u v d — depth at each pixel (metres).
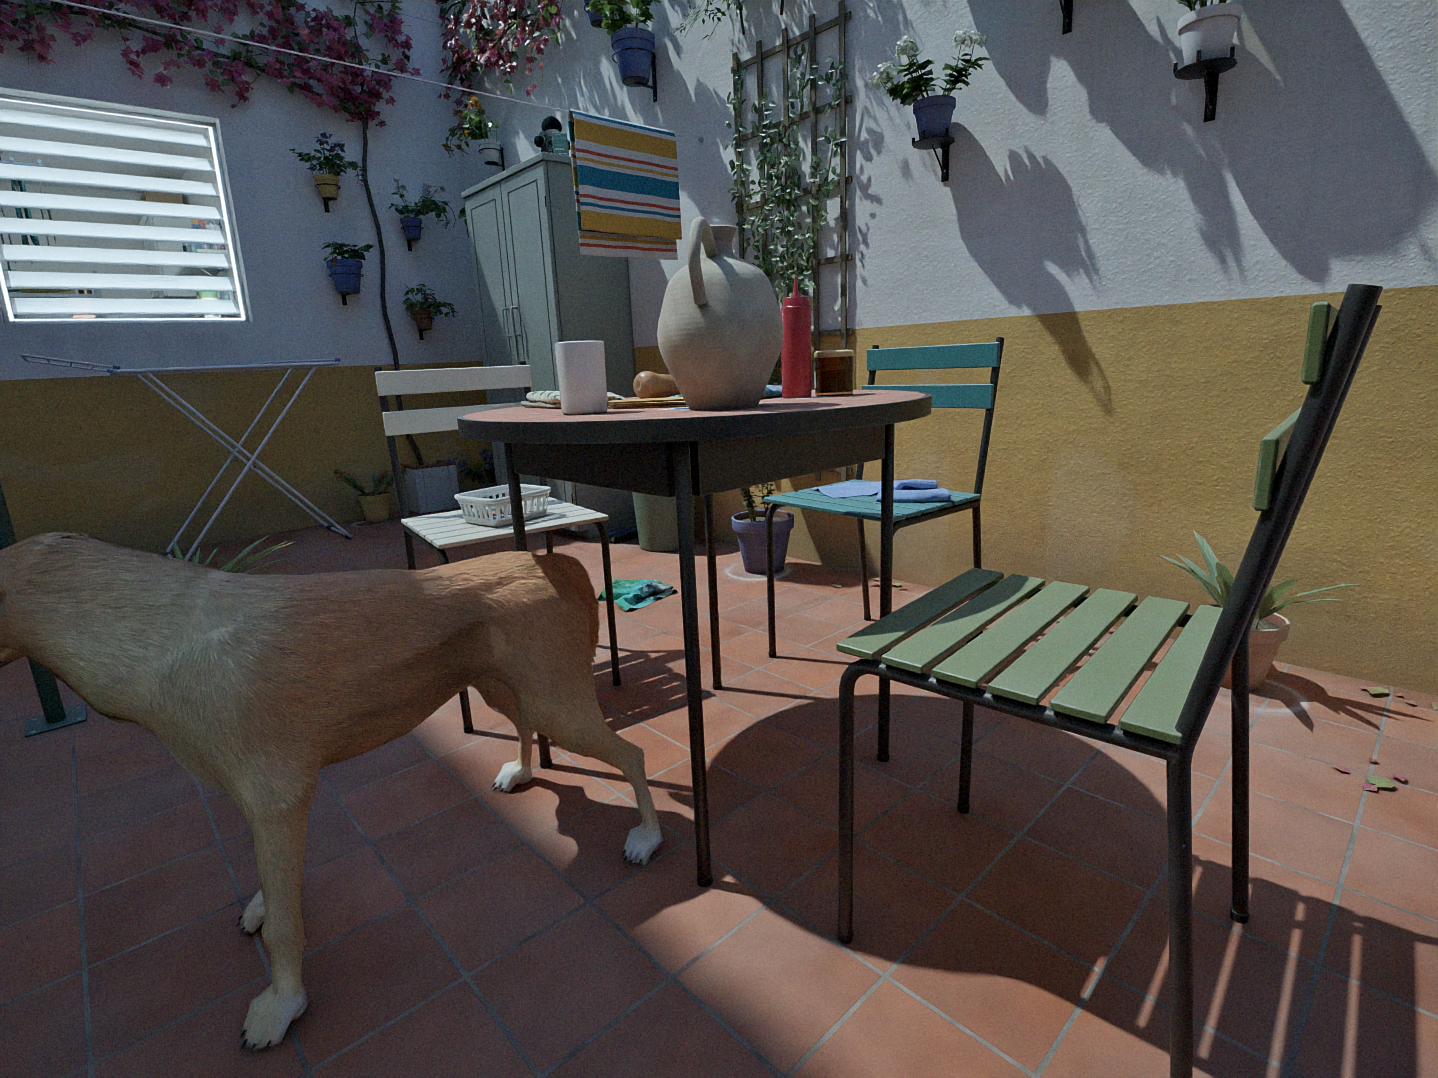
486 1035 0.863
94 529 3.412
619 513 3.538
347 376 4.096
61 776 1.493
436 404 4.473
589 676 1.150
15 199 3.130
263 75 3.603
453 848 1.217
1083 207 1.900
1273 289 1.636
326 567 3.144
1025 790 1.304
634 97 3.112
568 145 3.311
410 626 0.976
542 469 1.220
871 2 2.223
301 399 3.951
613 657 1.804
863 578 2.159
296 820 0.871
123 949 1.014
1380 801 1.210
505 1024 0.877
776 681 1.808
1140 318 1.853
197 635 0.829
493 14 3.651
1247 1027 0.819
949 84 1.989
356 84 3.807
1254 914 0.985
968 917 1.013
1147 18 1.708
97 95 3.183
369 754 1.539
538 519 1.713
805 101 2.475
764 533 2.643
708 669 1.899
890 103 2.246
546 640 1.084
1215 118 1.651
